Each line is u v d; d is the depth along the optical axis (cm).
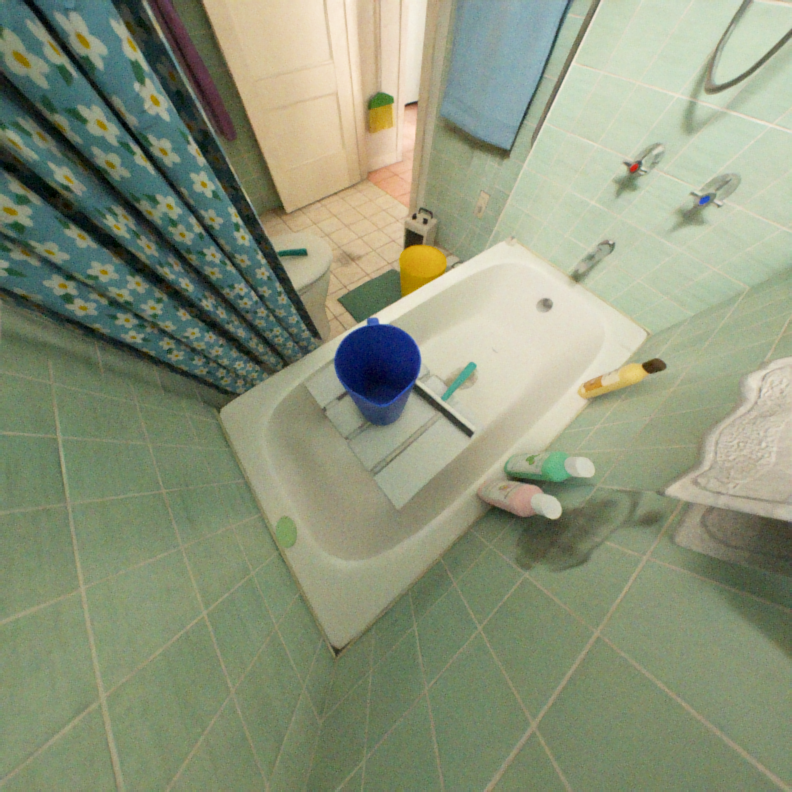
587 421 52.8
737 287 52.1
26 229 20.1
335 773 22.8
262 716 24.8
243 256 34.8
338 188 169.2
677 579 17.8
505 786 14.6
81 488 23.8
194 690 21.4
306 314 62.1
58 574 18.6
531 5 57.9
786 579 13.9
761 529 14.9
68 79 16.3
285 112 119.2
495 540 39.1
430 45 85.1
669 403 37.0
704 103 42.2
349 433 45.0
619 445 37.3
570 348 84.5
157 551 26.6
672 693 13.3
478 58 73.5
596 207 64.3
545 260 84.2
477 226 118.0
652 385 45.6
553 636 20.5
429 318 88.9
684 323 60.1
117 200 24.5
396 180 180.0
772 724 10.5
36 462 21.7
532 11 58.4
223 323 41.8
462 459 76.5
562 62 63.2
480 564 36.4
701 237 52.2
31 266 22.3
